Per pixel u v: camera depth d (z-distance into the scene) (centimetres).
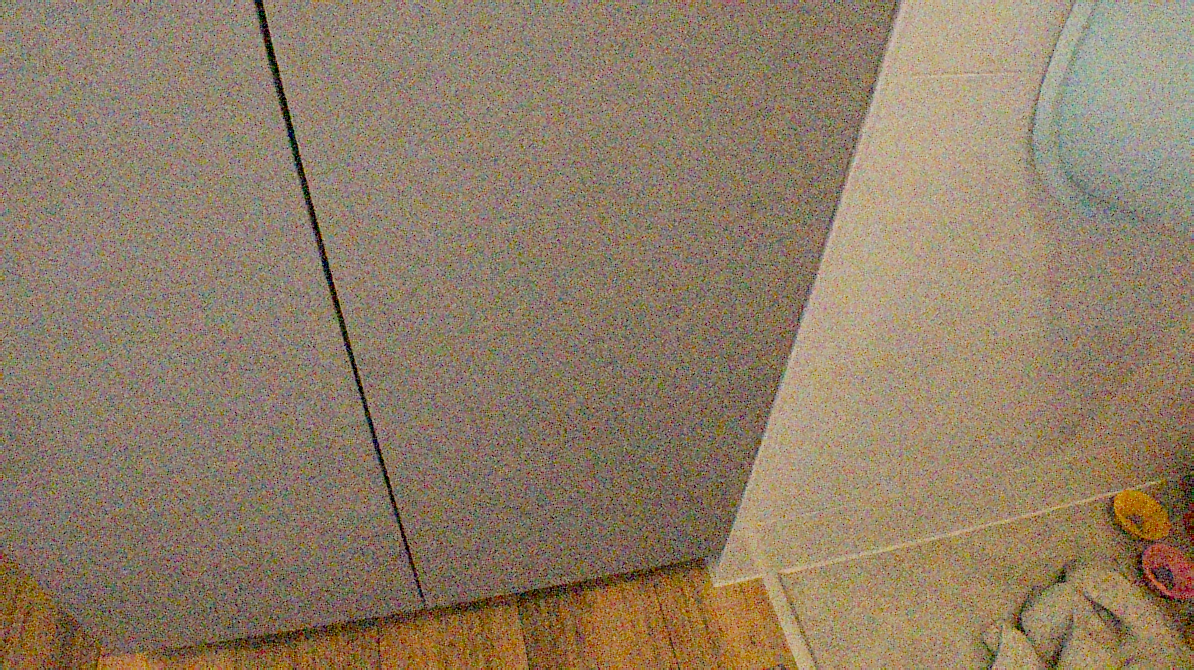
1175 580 105.6
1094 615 96.9
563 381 66.2
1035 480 105.4
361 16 40.2
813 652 98.4
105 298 49.4
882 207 59.3
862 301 67.3
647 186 52.9
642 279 59.4
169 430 59.9
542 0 41.8
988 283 69.5
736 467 83.2
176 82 40.3
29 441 57.2
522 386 65.5
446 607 101.8
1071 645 89.4
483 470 73.2
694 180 53.4
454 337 59.5
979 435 91.1
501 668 96.0
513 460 73.1
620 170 51.5
